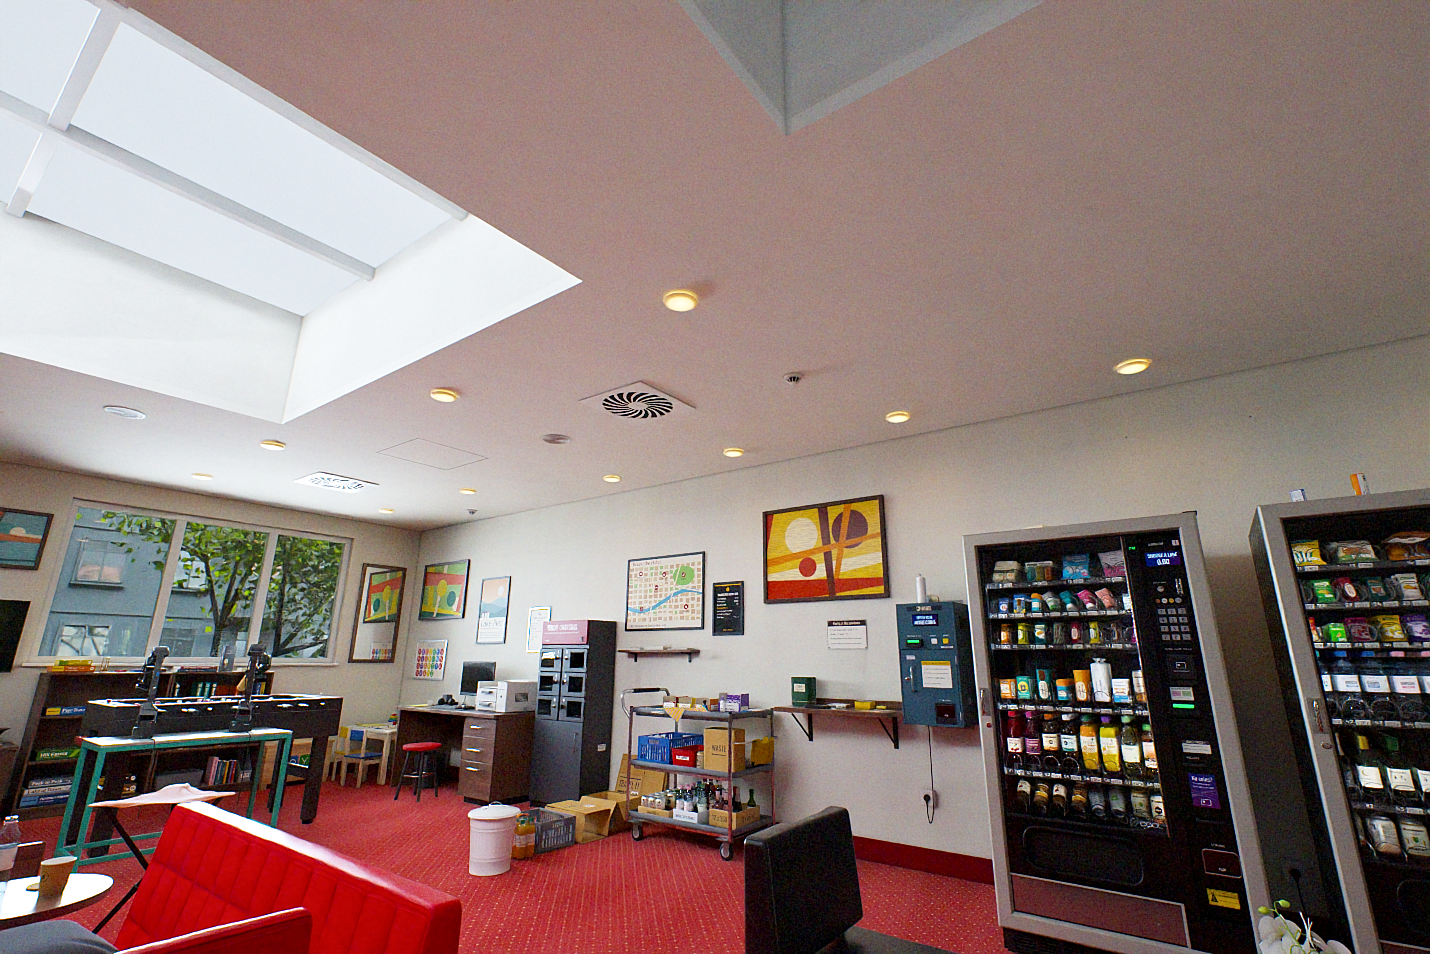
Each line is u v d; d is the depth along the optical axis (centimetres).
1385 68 173.9
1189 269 263.3
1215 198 223.0
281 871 154.1
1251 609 329.8
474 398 399.8
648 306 294.1
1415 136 196.2
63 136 297.8
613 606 594.7
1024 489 406.9
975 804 384.3
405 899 126.0
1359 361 326.3
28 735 511.7
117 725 414.3
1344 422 324.6
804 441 473.6
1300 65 173.3
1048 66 174.1
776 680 479.8
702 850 432.1
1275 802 309.2
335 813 526.3
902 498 453.1
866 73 184.9
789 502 507.3
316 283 427.6
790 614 485.0
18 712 522.8
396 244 386.6
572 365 353.8
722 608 521.8
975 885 368.6
